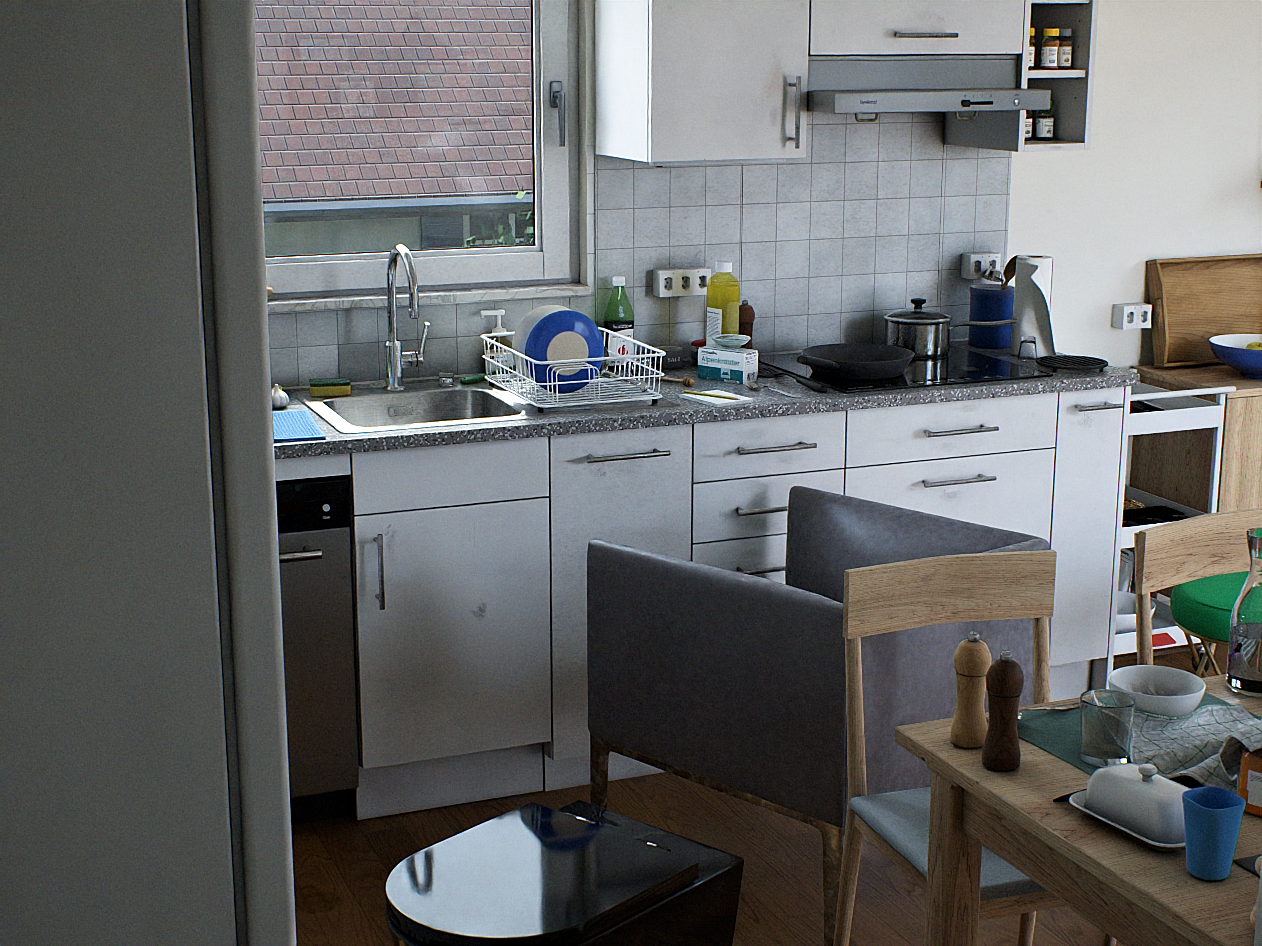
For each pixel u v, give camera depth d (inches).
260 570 73.45
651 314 189.44
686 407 168.15
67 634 71.09
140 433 70.48
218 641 73.46
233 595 73.42
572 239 186.84
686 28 169.38
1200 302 214.17
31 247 67.52
